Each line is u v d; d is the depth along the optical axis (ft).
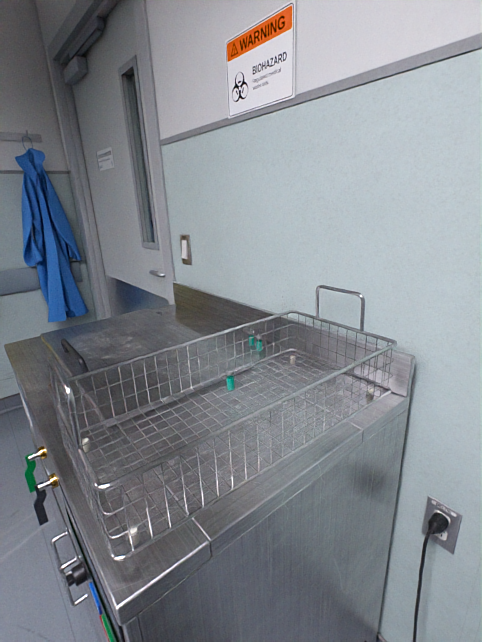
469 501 2.326
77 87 6.522
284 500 1.696
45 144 7.195
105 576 1.306
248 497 1.621
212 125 3.430
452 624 2.667
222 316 3.872
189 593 1.417
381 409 2.228
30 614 3.941
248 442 1.985
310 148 2.625
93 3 4.734
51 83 6.992
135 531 1.403
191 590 1.421
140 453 1.827
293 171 2.802
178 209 4.336
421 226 2.140
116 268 7.268
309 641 2.289
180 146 3.966
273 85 2.729
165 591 1.327
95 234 7.617
